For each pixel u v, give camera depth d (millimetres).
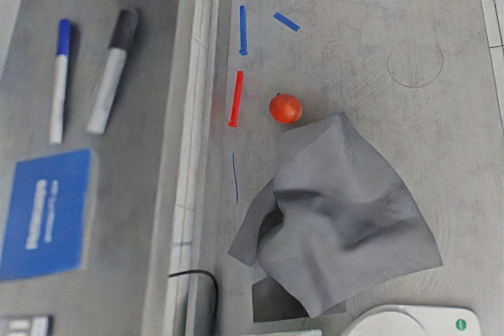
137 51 535
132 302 432
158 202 466
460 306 818
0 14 558
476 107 947
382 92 985
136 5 559
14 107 528
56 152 500
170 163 492
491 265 836
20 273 439
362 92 991
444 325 789
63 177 470
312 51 1042
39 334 420
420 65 997
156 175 476
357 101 985
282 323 844
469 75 974
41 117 518
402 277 847
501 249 844
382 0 1068
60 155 480
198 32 1003
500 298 815
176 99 518
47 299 443
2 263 445
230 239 912
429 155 923
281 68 1037
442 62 993
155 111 503
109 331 426
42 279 451
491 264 837
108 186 478
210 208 905
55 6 574
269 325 846
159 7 554
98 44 545
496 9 2030
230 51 1069
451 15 1031
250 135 987
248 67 1048
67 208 457
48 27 564
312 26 1066
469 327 783
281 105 928
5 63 552
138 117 503
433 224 874
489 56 984
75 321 433
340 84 1004
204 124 942
